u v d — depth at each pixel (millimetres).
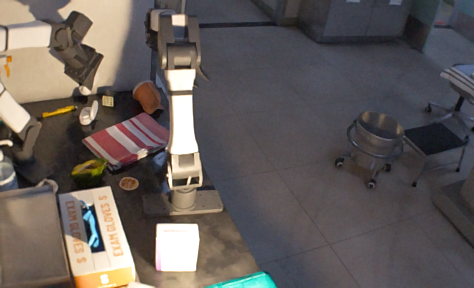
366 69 3998
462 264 2194
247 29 4295
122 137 1267
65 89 1386
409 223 2407
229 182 2457
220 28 4211
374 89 3691
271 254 2087
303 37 4364
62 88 1379
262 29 4358
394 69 4123
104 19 1305
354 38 4486
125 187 1114
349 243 2220
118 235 887
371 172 2596
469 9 5361
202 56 3658
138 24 1367
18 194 906
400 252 2215
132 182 1134
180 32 1015
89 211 880
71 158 1169
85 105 1383
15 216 856
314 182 2574
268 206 2352
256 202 2363
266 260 2052
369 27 4384
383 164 2609
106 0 1270
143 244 981
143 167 1192
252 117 3026
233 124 2921
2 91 920
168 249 890
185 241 882
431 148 2660
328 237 2234
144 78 1499
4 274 735
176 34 1013
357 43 4497
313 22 4300
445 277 2106
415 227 2387
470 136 3339
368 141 2494
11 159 1104
